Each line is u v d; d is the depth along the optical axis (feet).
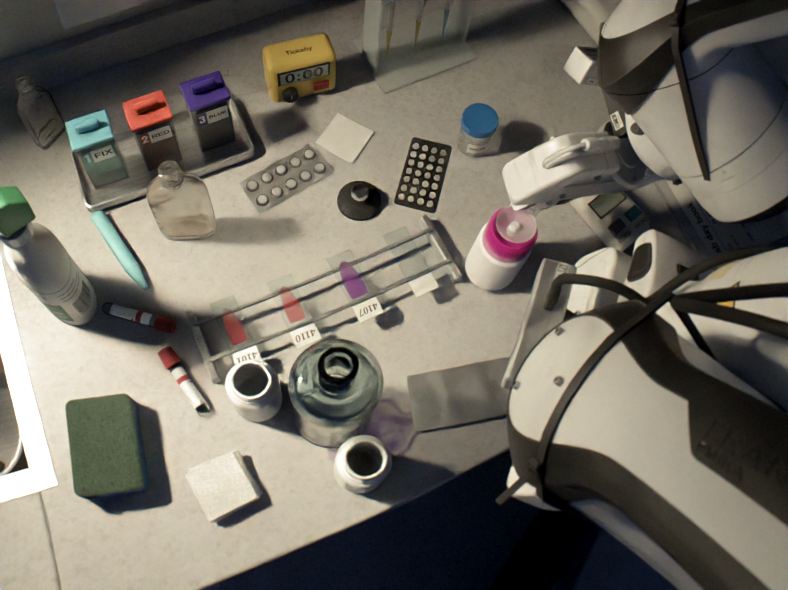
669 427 0.692
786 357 0.897
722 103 1.222
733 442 0.622
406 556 3.818
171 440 1.956
